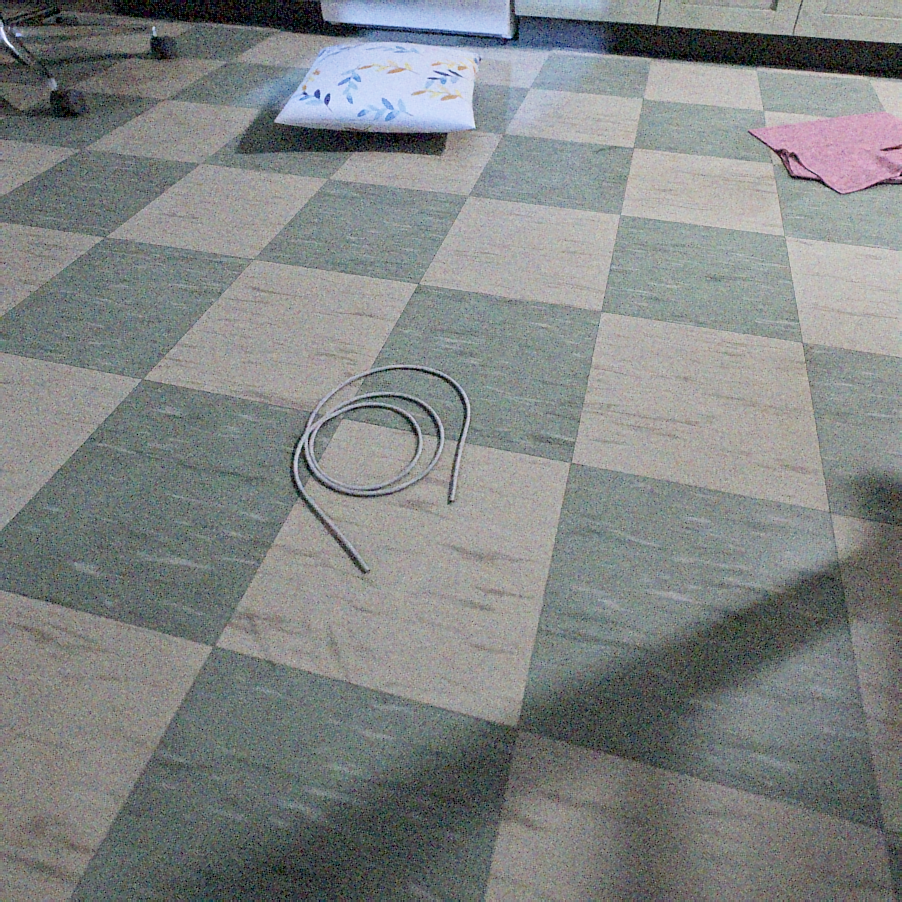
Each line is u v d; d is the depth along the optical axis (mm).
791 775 552
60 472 787
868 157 1412
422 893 493
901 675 614
